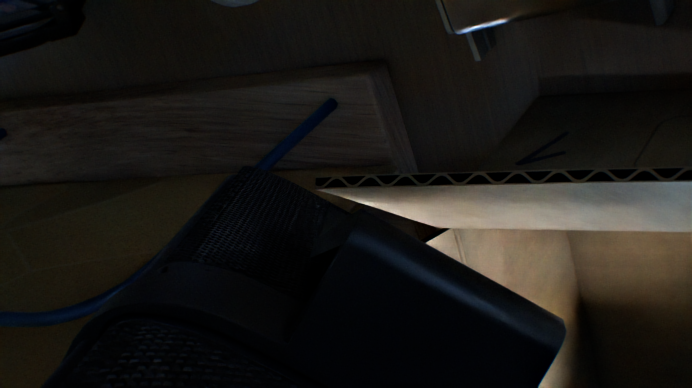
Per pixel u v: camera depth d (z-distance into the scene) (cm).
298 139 33.5
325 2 35.0
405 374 10.6
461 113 34.8
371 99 34.5
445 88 34.6
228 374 9.9
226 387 9.6
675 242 33.0
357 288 10.5
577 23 31.6
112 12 39.2
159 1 38.0
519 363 10.6
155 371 9.2
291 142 33.2
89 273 31.4
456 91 34.5
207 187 36.1
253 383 10.0
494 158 30.3
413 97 35.3
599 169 20.8
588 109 31.4
